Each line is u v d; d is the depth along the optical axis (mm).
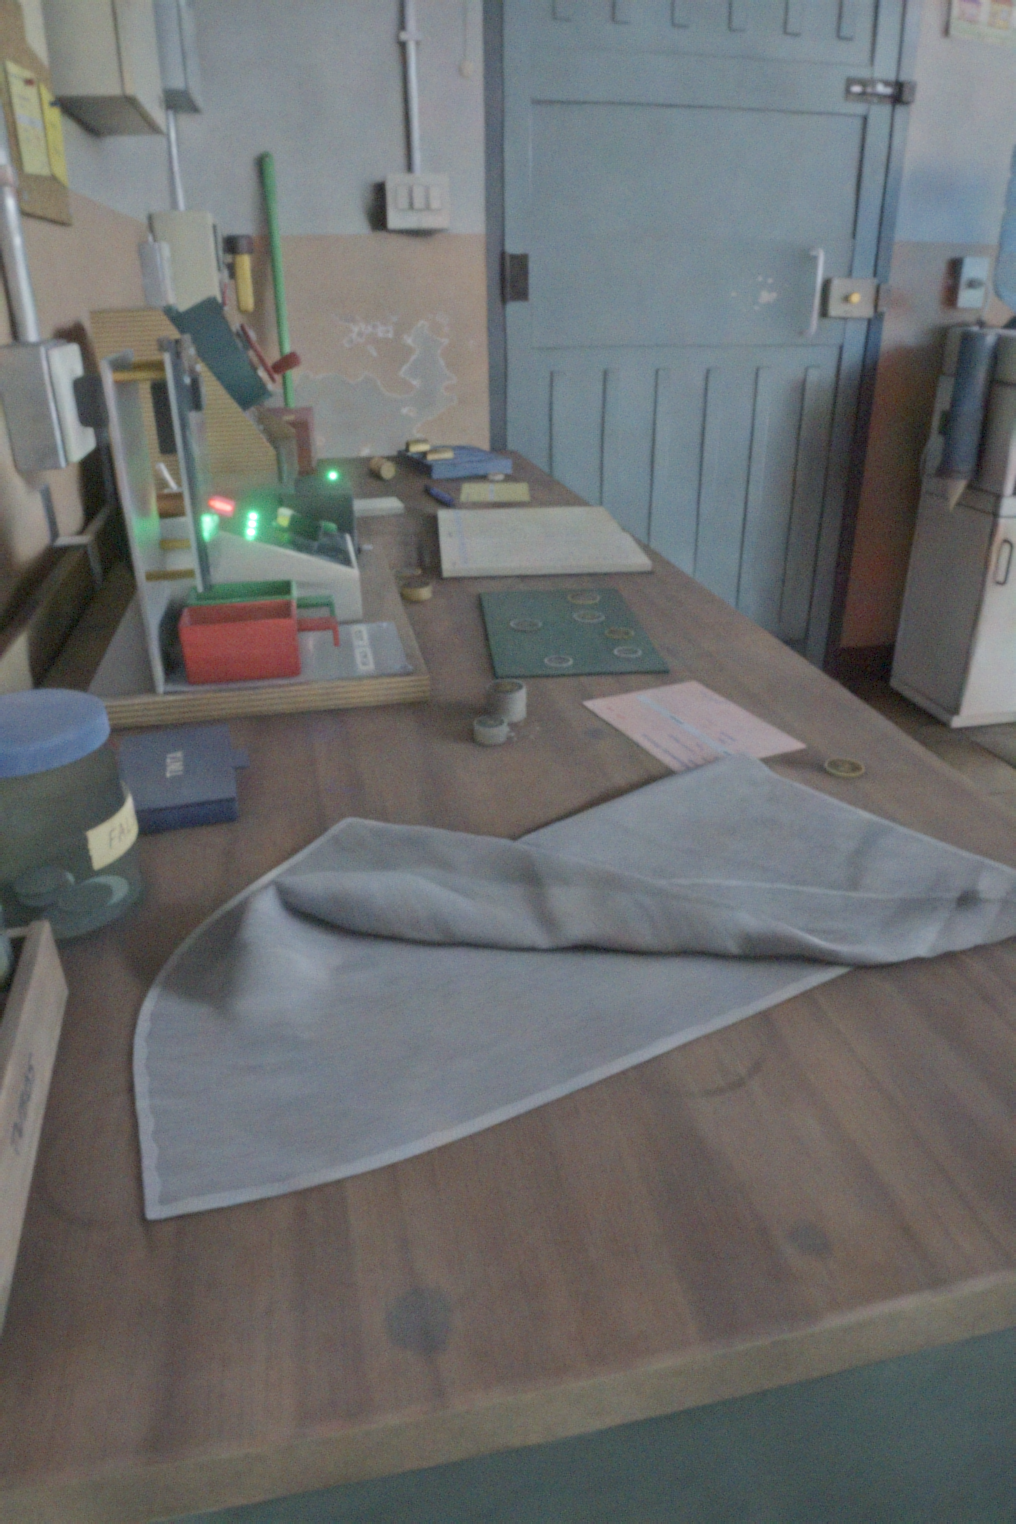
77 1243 286
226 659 631
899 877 457
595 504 2451
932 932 407
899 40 2106
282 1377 250
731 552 2585
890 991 388
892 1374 307
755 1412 299
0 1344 256
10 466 734
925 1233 287
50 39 913
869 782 550
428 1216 296
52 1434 235
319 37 1888
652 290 2242
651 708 644
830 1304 267
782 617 2695
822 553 2628
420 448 1500
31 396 723
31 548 773
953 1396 323
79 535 942
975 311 2415
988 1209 294
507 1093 340
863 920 419
